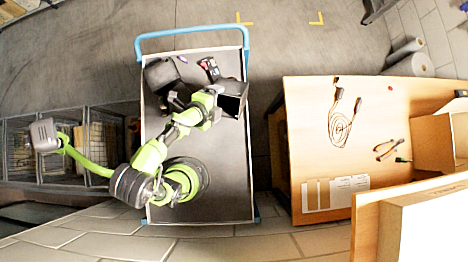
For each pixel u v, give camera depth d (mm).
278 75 1797
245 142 889
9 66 1880
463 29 956
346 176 862
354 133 875
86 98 1816
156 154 383
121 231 878
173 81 844
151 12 1869
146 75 840
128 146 1692
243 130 893
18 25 1925
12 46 1902
